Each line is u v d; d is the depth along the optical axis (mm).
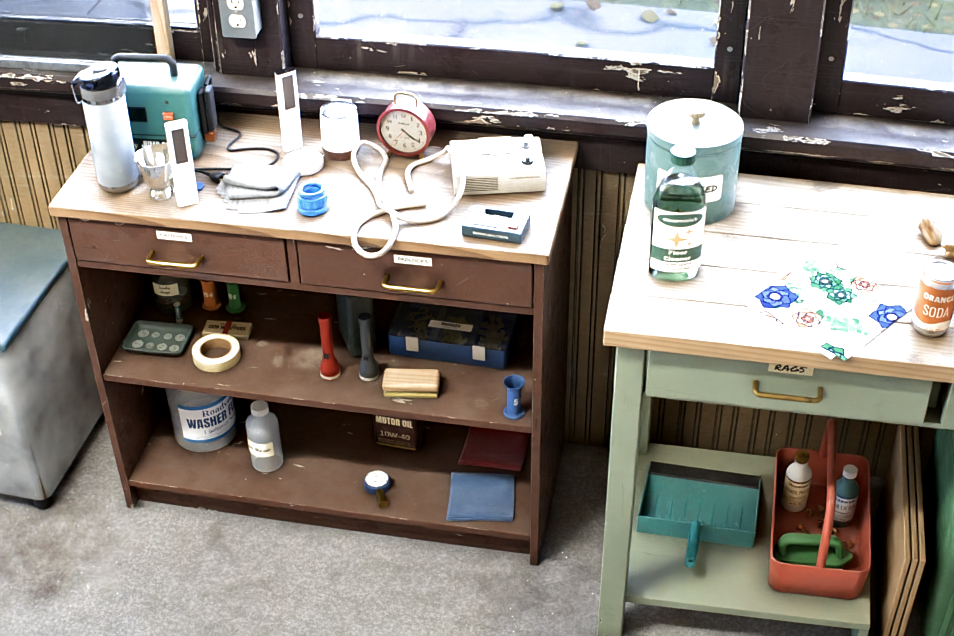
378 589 3024
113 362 2993
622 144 2818
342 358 2995
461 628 2938
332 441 3254
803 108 2711
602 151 2837
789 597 2833
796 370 2381
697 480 3091
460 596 3006
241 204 2670
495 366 2957
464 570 3064
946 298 2282
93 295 2876
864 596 2828
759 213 2631
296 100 2761
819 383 2390
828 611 2801
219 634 2928
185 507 3217
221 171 2767
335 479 3158
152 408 3263
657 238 2421
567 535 3140
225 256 2692
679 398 2484
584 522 3169
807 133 2701
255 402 3105
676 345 2362
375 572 3062
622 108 2778
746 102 2728
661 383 2455
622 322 2385
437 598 3003
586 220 2971
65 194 2714
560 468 3304
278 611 2977
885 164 2714
